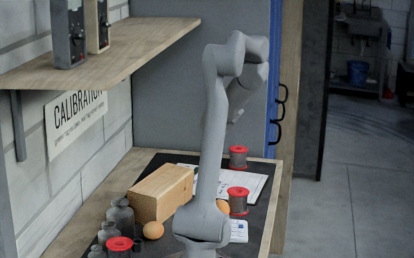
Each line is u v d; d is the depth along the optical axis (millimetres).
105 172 1763
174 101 1885
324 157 4349
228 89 1437
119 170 1809
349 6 5887
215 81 1144
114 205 1383
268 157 2210
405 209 3568
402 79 6144
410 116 5424
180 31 1452
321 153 3841
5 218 1168
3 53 1070
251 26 1688
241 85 1399
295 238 3253
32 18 1157
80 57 1092
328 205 3617
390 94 5958
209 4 1686
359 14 5869
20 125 1152
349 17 5521
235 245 1390
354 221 3425
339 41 6146
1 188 1135
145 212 1459
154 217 1451
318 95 3651
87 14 1140
